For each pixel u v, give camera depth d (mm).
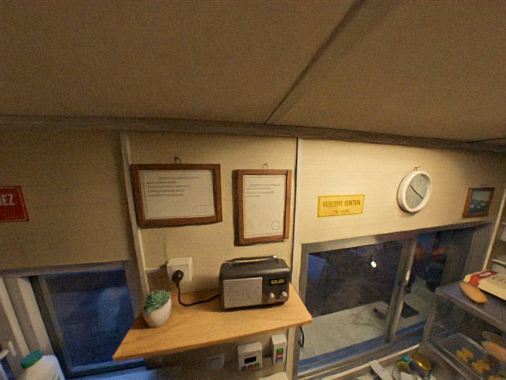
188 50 193
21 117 371
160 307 443
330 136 567
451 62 203
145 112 393
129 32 163
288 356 718
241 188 530
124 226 488
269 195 563
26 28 149
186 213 514
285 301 502
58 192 434
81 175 440
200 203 518
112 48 184
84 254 476
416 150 686
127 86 270
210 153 507
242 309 495
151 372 549
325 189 617
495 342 690
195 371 638
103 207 467
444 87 266
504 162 851
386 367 904
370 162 642
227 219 555
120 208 477
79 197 448
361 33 162
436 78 241
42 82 243
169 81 261
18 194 411
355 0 132
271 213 576
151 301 428
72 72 224
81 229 463
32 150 404
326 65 216
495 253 997
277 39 178
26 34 156
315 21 154
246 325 440
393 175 680
